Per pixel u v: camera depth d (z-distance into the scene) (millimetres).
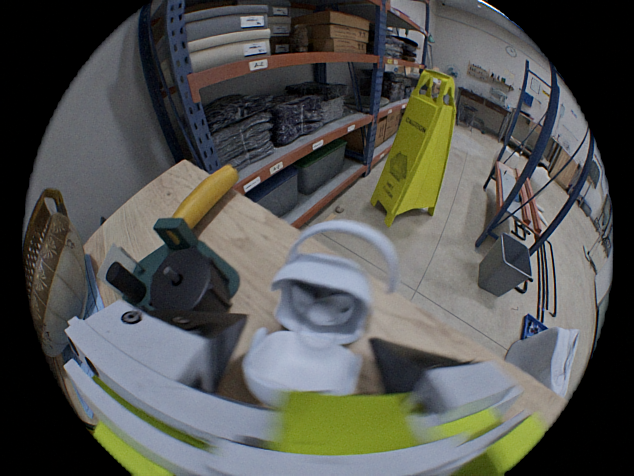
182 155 822
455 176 1702
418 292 1007
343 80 1459
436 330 155
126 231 244
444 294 986
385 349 98
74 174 383
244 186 722
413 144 920
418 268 1097
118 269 139
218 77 402
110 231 248
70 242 122
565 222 1352
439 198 1478
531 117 1798
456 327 864
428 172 1029
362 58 774
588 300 640
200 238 227
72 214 440
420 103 786
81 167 407
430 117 761
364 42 784
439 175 1053
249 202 263
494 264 855
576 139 1071
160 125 649
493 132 2932
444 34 2045
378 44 779
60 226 106
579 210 1600
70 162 336
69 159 323
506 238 871
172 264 150
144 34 260
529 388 92
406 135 950
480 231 1258
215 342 64
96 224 588
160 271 146
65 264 105
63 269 100
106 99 353
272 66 501
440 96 666
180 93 352
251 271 199
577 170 1482
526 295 900
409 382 68
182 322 63
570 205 474
